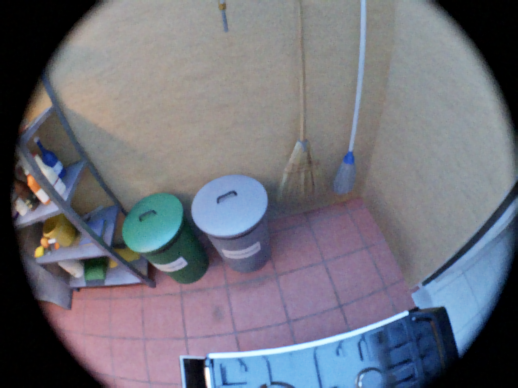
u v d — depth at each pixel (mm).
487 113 430
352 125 1112
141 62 657
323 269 1280
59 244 935
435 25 480
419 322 344
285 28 695
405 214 1083
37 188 588
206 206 1003
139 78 701
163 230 938
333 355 393
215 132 980
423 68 662
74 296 1176
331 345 391
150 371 877
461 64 460
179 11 557
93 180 967
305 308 1134
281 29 696
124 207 1165
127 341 998
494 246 1091
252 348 1002
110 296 1209
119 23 506
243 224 932
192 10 568
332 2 623
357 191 1554
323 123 1069
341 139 1169
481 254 1092
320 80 893
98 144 838
